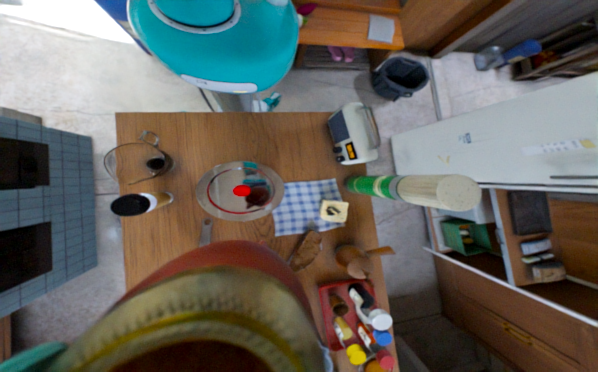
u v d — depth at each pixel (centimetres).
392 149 125.7
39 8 98.9
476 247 109.2
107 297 91.8
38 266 68.1
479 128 72.1
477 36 127.1
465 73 142.3
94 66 100.6
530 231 80.2
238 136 40.3
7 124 64.9
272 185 30.9
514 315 83.5
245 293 5.1
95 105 98.9
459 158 80.7
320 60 119.4
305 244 39.3
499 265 100.1
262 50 28.7
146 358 7.1
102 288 91.8
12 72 94.2
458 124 79.5
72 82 98.1
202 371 7.4
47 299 87.9
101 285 91.9
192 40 26.9
